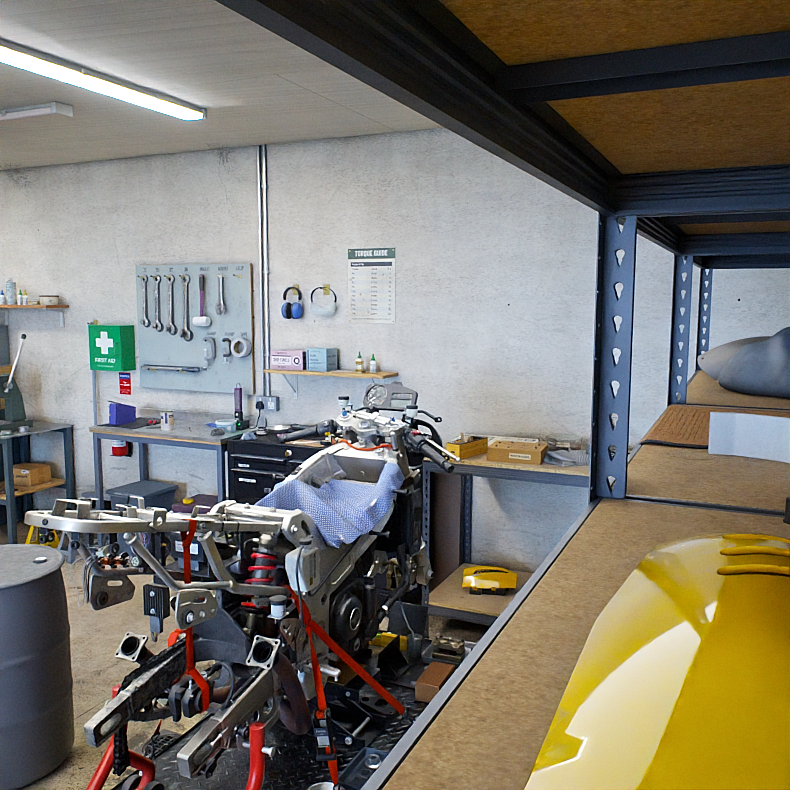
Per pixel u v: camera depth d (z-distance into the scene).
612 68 0.434
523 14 0.376
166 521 1.739
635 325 3.818
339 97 3.500
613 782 0.329
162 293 4.991
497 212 4.046
